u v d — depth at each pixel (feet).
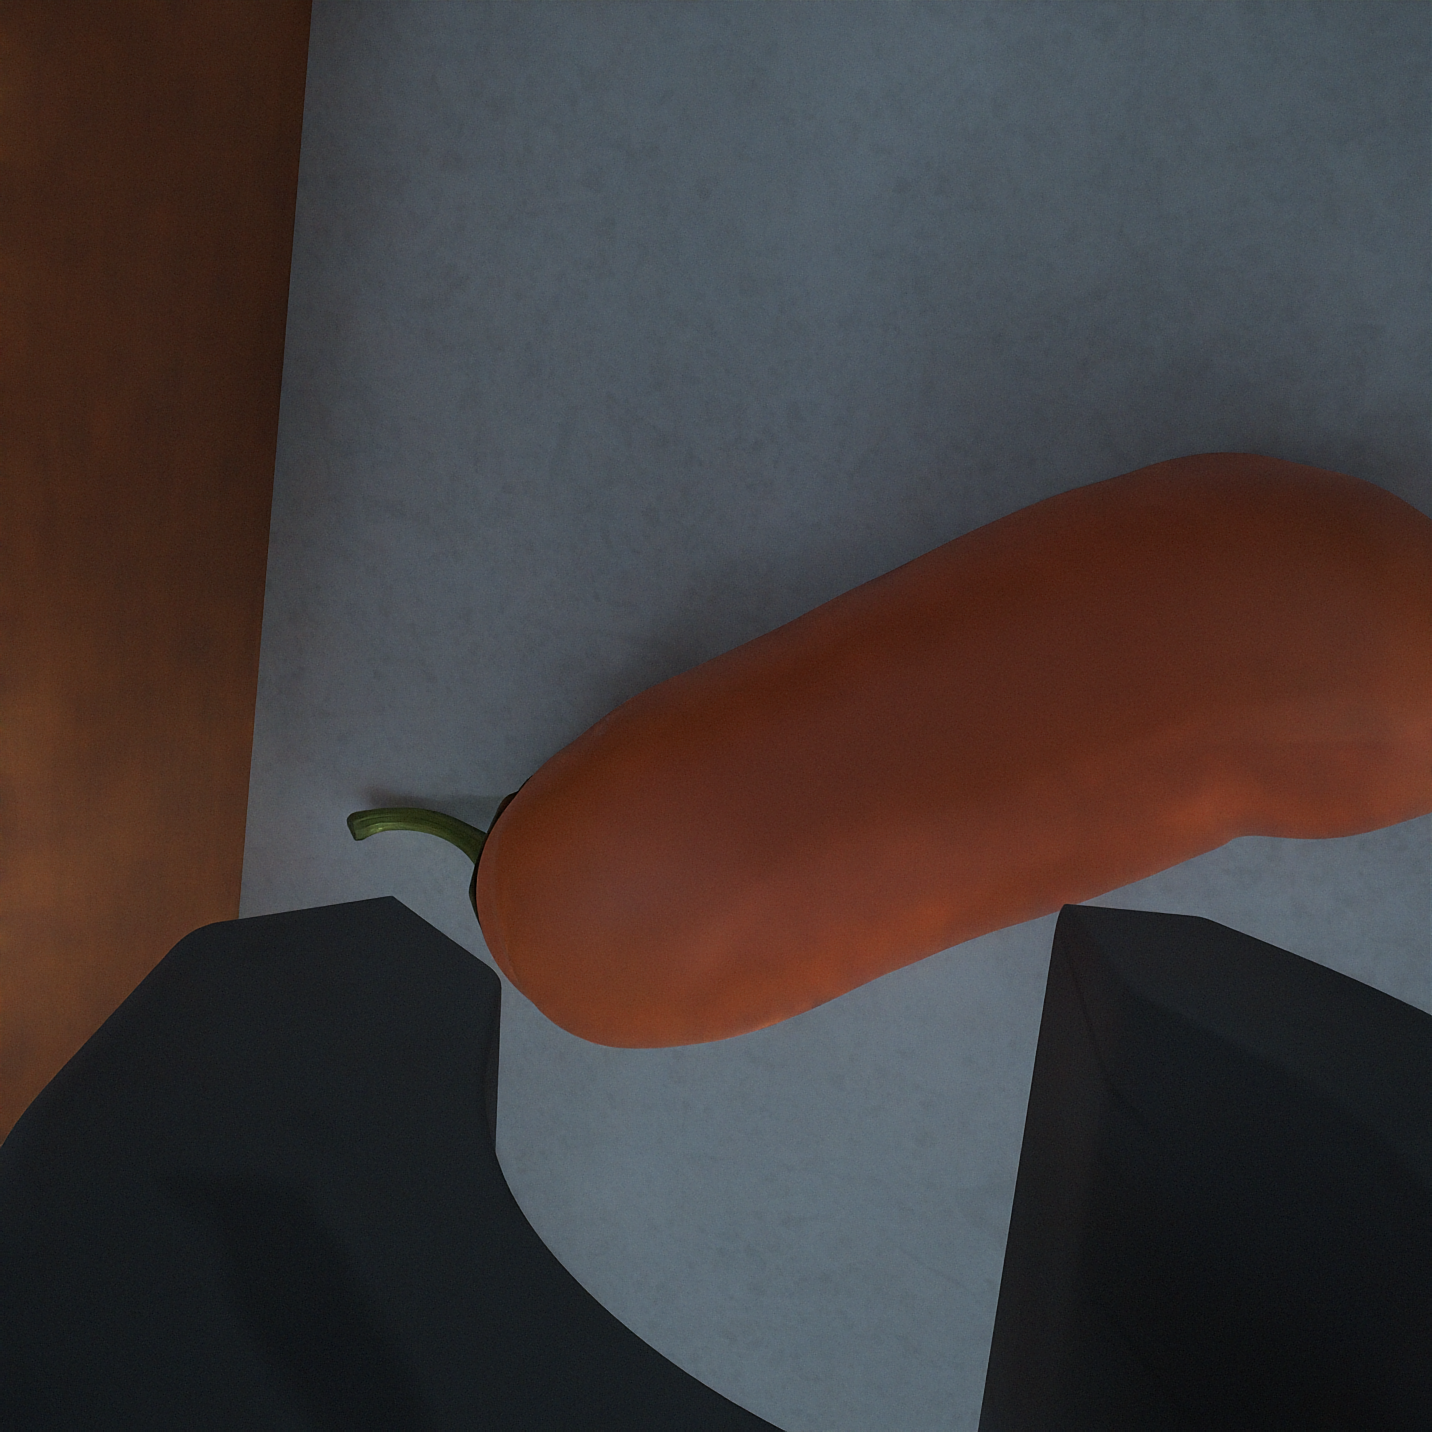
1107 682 0.591
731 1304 0.962
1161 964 0.373
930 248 0.712
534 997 0.736
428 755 0.905
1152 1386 0.349
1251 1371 0.317
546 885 0.710
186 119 0.709
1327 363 0.670
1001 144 0.687
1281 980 0.368
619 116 0.742
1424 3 0.615
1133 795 0.598
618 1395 0.202
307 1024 0.308
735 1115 0.913
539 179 0.766
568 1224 0.988
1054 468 0.725
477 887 0.781
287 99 0.782
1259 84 0.644
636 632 0.831
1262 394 0.683
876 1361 0.937
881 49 0.691
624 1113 0.942
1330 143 0.642
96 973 0.853
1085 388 0.708
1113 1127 0.360
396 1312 0.214
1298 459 0.686
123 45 0.654
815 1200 0.913
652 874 0.673
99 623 0.760
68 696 0.753
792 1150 0.907
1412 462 0.671
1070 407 0.713
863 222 0.719
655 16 0.721
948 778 0.615
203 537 0.827
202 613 0.849
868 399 0.745
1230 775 0.588
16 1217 0.233
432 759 0.905
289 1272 0.221
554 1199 0.985
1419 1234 0.264
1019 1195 0.461
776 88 0.712
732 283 0.750
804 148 0.717
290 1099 0.271
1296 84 0.639
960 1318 0.905
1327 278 0.659
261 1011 0.316
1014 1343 0.448
